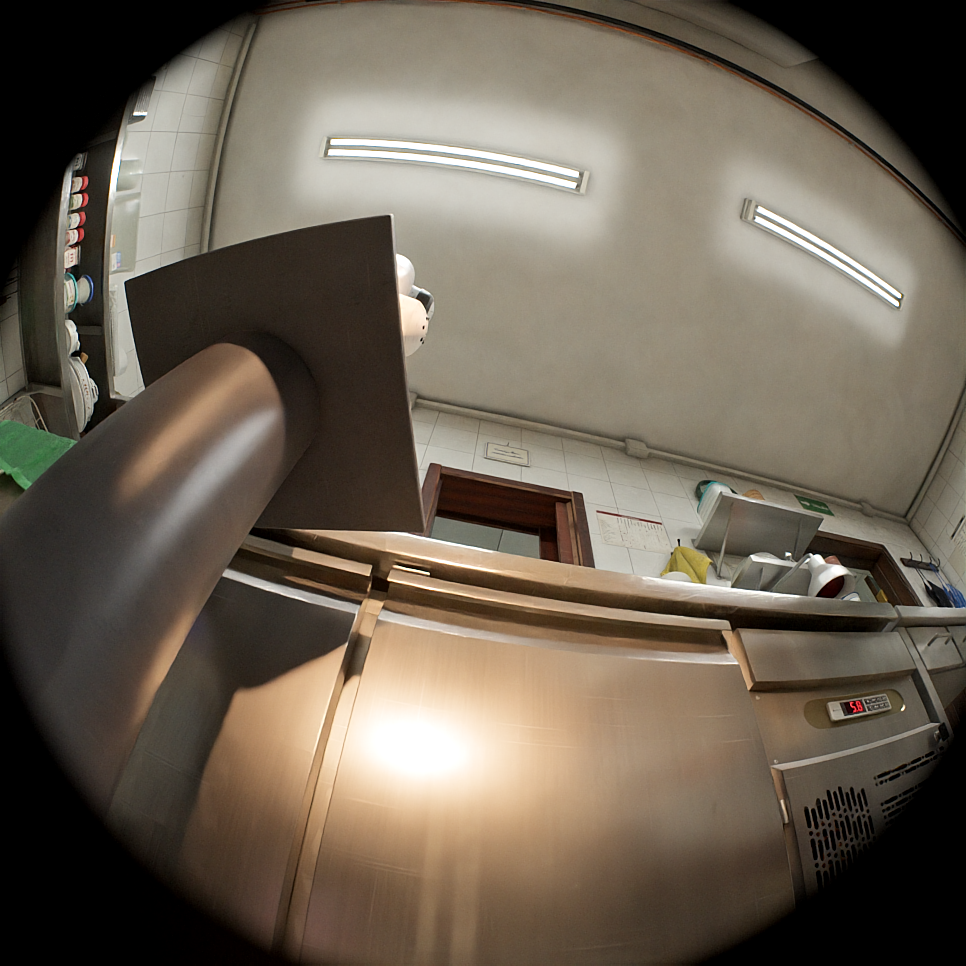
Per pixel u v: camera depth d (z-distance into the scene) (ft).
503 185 6.151
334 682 1.502
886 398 7.348
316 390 1.490
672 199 6.056
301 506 1.750
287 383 1.321
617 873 1.047
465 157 5.830
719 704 1.697
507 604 2.088
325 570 2.043
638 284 6.843
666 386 7.701
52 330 3.060
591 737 1.513
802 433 7.951
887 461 8.100
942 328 6.283
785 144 5.185
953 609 2.492
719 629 2.061
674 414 7.956
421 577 2.008
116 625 0.575
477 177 6.095
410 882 0.949
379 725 1.405
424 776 1.280
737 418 7.906
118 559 0.626
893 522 8.548
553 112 5.462
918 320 6.343
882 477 8.322
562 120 5.526
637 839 1.162
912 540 8.014
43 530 0.512
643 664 1.847
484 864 1.046
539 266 6.805
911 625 2.389
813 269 6.301
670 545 6.021
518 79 5.174
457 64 5.042
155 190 4.484
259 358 1.263
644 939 0.817
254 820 0.977
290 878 0.901
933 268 5.660
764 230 6.100
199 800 0.955
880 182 5.066
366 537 2.083
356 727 1.375
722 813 1.244
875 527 8.032
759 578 4.691
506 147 5.819
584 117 5.470
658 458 8.138
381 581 2.194
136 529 0.689
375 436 1.582
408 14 4.454
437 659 1.696
